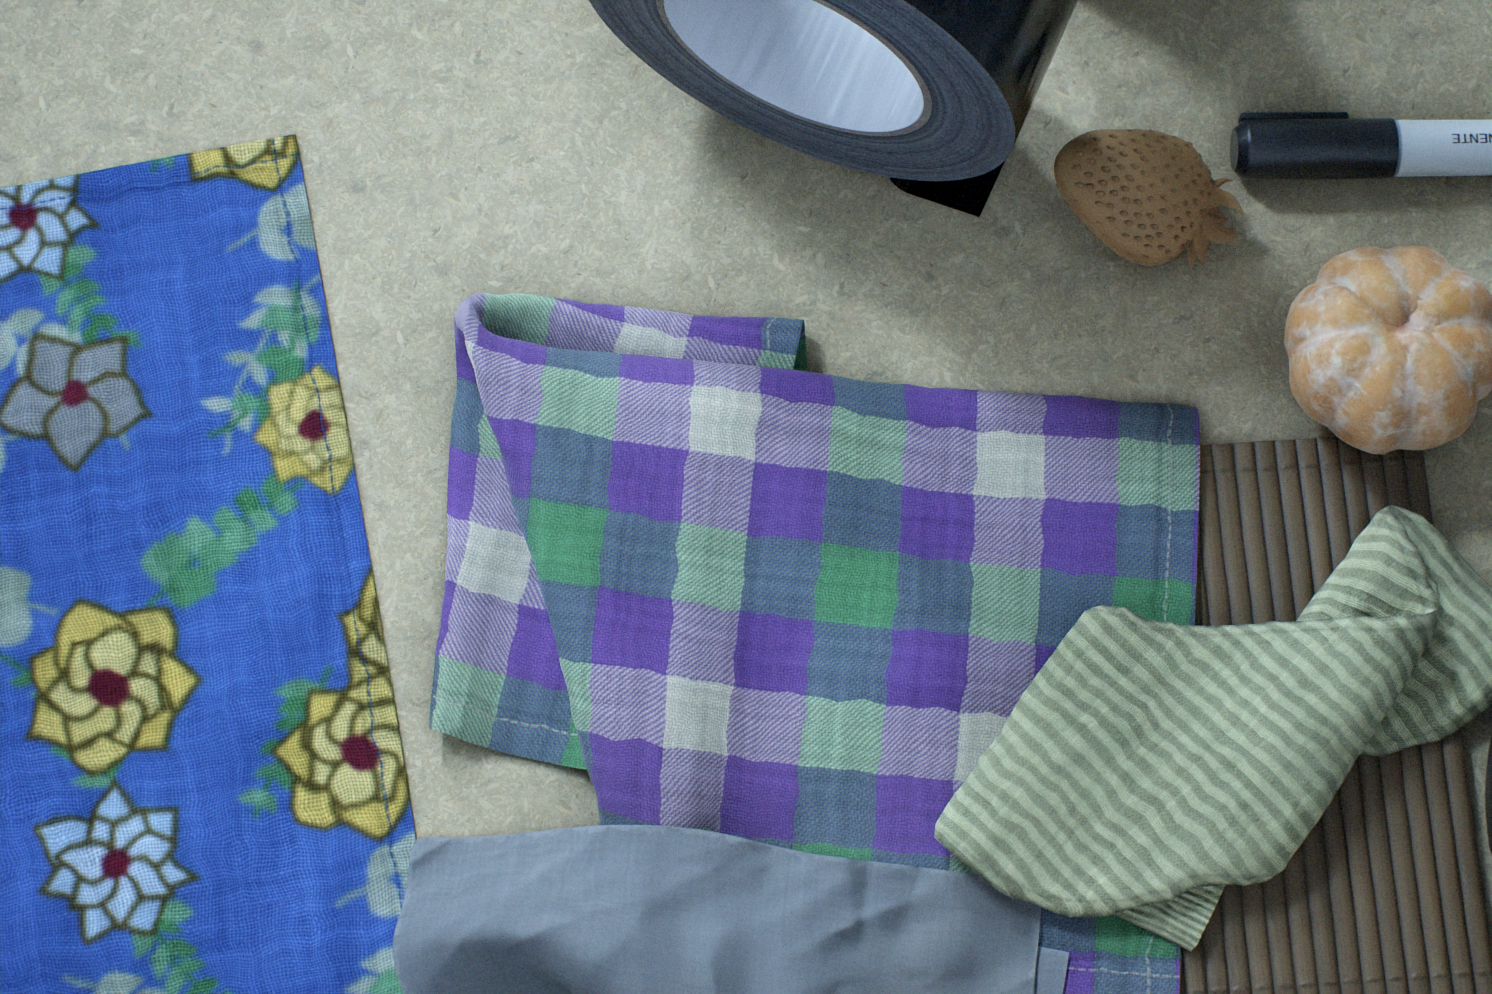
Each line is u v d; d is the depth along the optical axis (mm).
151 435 829
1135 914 791
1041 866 788
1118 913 792
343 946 792
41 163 852
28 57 860
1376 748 806
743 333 832
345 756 806
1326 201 857
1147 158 827
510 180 853
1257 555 823
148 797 802
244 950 791
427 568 822
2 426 829
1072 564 817
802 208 853
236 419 831
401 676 813
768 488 813
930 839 798
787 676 805
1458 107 865
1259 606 819
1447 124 848
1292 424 838
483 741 806
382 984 790
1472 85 867
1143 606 816
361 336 839
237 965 790
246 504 825
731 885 781
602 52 864
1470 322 807
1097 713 794
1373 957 794
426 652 815
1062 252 851
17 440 828
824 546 810
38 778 803
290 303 841
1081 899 788
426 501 827
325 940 793
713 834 785
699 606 801
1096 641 799
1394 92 866
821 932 784
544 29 866
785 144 856
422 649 816
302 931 793
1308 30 871
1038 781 789
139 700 809
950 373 840
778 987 771
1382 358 801
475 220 850
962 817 787
